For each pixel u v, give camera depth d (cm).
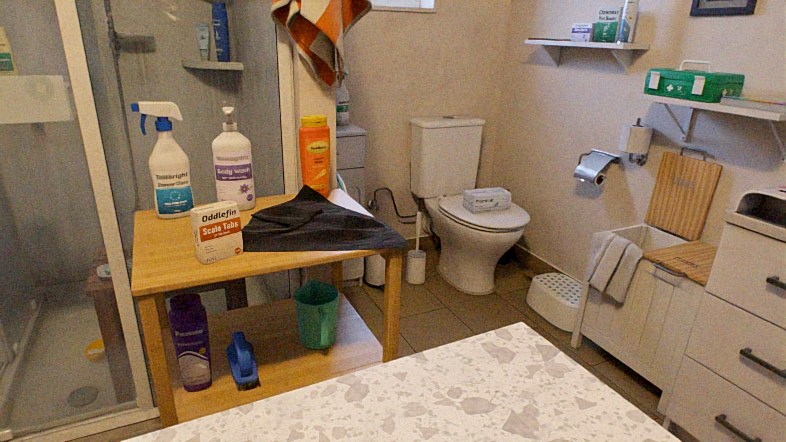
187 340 98.2
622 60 192.8
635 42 192.0
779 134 151.2
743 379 130.1
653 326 166.0
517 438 46.1
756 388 127.3
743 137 160.8
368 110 241.4
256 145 186.6
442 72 251.5
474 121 248.9
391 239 103.2
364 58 231.1
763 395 126.0
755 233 122.6
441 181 254.5
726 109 142.4
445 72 252.2
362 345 120.8
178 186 109.1
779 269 118.7
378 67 235.7
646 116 192.2
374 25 227.5
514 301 235.7
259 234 101.1
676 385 148.8
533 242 263.6
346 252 96.9
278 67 126.4
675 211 182.9
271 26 138.8
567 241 240.5
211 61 201.7
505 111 269.9
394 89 243.4
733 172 165.3
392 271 103.8
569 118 228.5
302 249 97.3
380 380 53.3
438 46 245.3
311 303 124.6
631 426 47.9
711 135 170.3
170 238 100.8
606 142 211.3
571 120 227.6
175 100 202.1
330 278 148.6
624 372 187.7
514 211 227.2
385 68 237.4
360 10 126.8
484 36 254.5
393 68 239.2
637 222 202.6
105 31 183.3
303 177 122.9
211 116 210.4
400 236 105.4
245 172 113.6
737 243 126.9
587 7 210.5
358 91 235.6
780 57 148.1
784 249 117.1
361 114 240.6
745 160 161.3
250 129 194.1
